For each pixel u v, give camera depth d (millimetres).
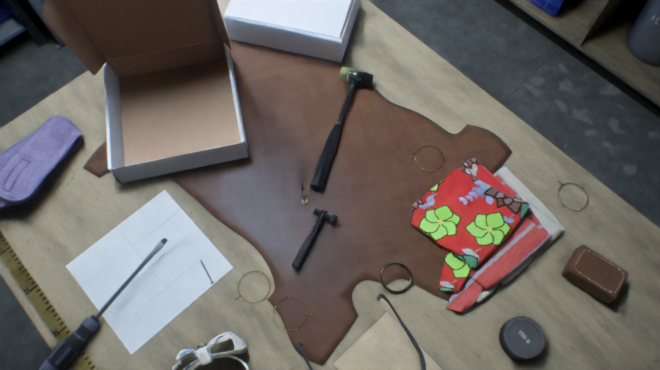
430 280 902
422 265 913
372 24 1146
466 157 1003
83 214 959
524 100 2086
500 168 996
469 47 2200
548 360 847
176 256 924
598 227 944
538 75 2138
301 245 912
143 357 852
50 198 973
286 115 1045
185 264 917
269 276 909
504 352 853
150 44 1009
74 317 879
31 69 2163
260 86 1075
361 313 881
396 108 1051
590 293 888
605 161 1969
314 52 1087
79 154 1012
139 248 930
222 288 900
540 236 908
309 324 871
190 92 1067
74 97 1069
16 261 920
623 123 2040
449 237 910
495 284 885
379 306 886
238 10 1061
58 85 2128
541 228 927
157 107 1052
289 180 984
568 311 881
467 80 1082
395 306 886
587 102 2082
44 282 905
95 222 952
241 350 825
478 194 953
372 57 1108
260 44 1112
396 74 1089
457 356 851
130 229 945
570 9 2148
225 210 959
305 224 947
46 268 916
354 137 1023
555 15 2108
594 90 2106
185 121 1038
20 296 895
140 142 1018
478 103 1058
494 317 877
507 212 921
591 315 877
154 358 851
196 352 822
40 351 1683
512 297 891
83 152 1014
